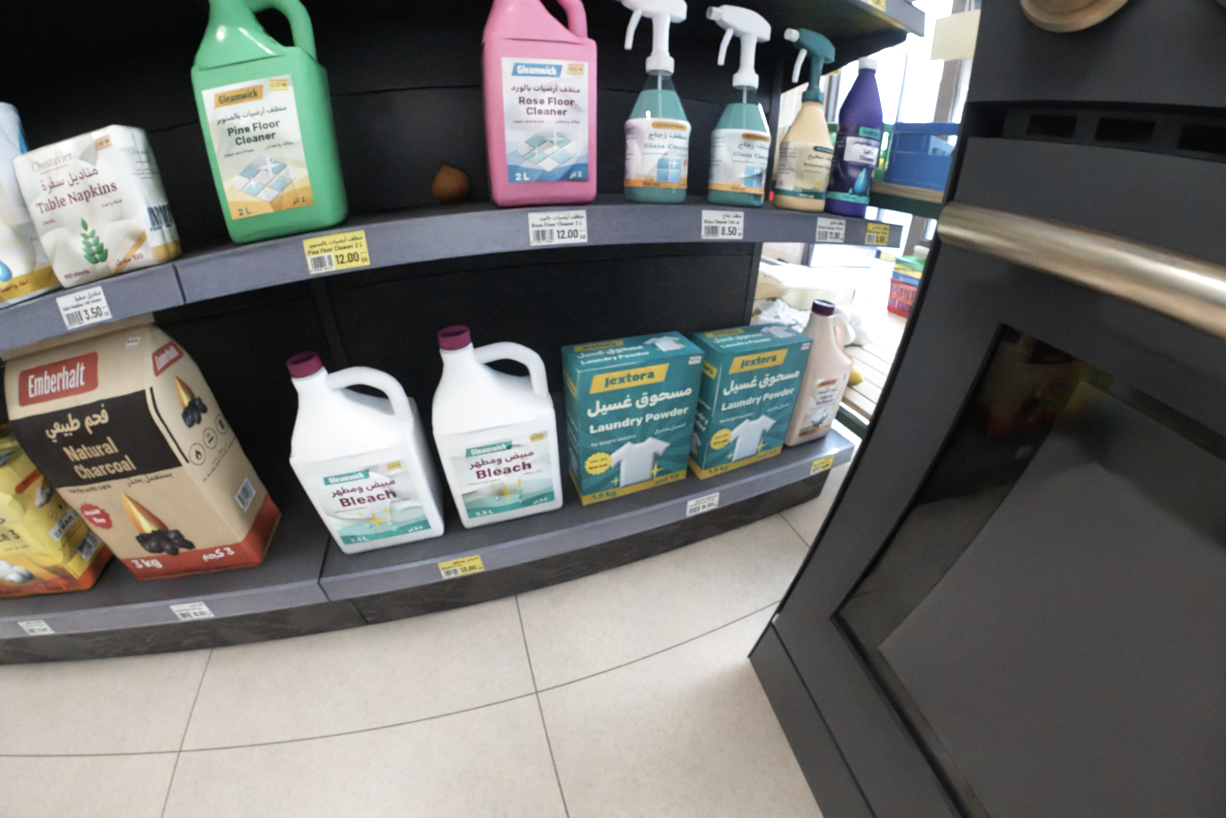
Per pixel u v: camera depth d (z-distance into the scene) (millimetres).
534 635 601
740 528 805
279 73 259
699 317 958
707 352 577
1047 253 122
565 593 674
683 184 463
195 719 389
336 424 418
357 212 593
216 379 623
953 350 220
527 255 743
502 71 327
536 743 455
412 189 608
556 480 569
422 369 784
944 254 215
